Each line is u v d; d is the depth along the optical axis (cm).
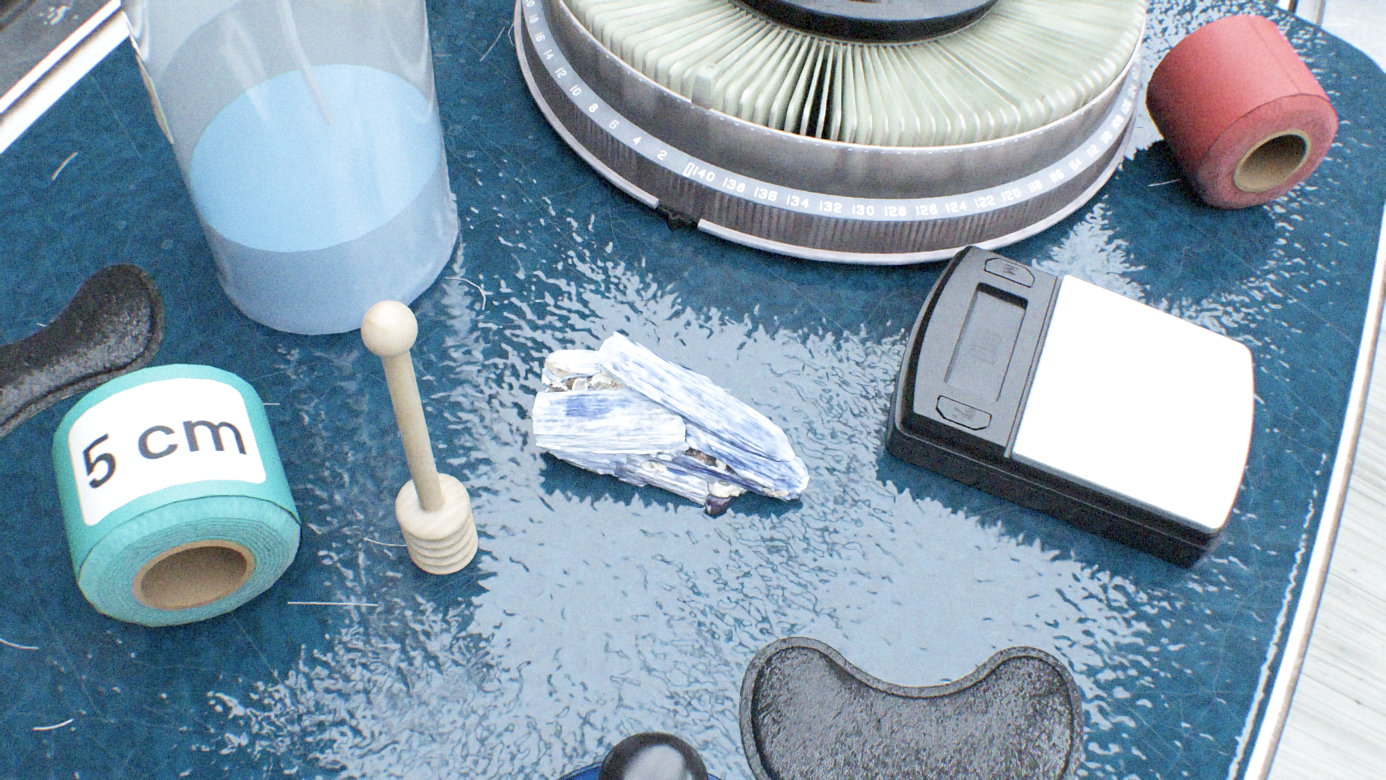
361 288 36.8
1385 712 130.7
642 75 38.3
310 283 35.9
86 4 51.4
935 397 35.8
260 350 37.9
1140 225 43.1
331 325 37.6
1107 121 42.1
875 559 35.2
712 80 36.7
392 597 33.6
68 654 31.8
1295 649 36.9
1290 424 38.7
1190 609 34.8
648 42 38.2
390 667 32.5
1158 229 43.0
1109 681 33.4
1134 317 37.7
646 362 34.8
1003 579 35.1
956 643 33.9
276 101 29.6
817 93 42.5
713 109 37.6
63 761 30.0
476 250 40.5
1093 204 43.5
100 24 51.3
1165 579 35.3
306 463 35.8
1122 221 43.1
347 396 37.1
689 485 35.5
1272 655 34.1
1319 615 137.8
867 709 32.2
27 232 40.0
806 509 36.0
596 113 40.7
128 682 31.5
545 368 35.5
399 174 34.4
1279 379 39.7
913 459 36.7
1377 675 133.4
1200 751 32.3
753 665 33.1
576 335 38.9
